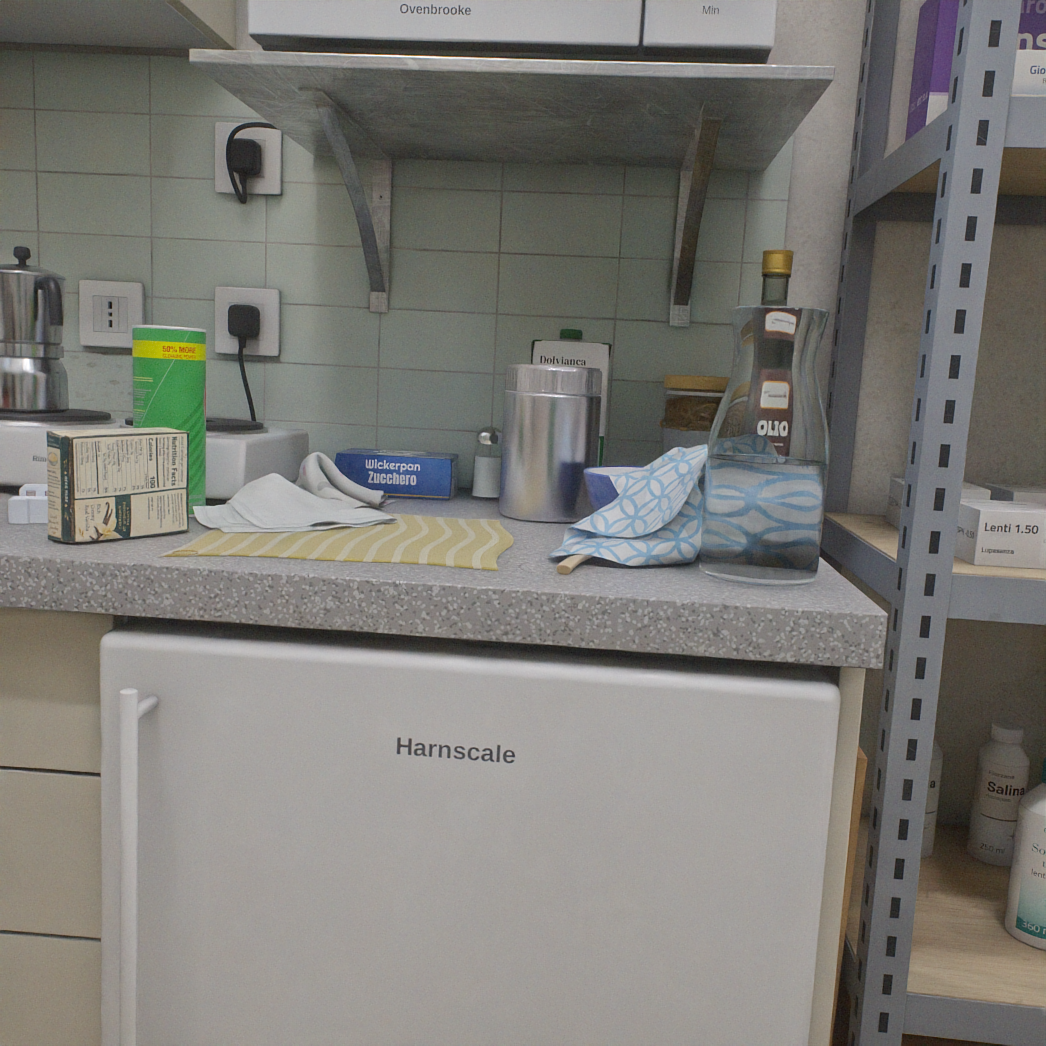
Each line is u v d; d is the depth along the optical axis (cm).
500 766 74.8
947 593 89.9
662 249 125.9
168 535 87.3
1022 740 131.4
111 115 129.5
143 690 76.4
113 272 132.3
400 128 110.8
